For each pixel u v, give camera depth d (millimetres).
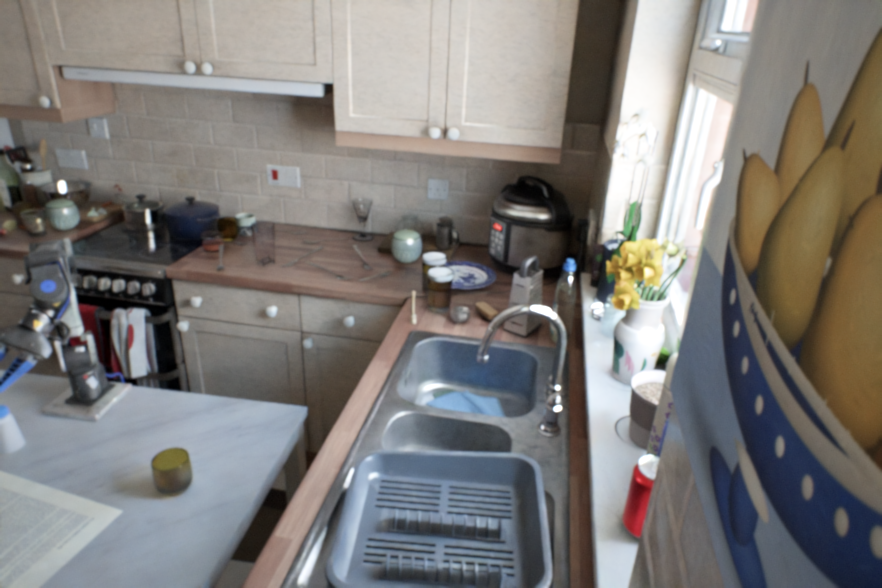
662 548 636
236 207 2693
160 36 2125
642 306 1250
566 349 1773
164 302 2222
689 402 556
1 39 2242
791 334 356
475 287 2094
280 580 1017
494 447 1446
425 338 1791
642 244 1319
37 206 2670
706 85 1388
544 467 1298
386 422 1417
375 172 2505
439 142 2099
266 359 2302
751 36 1061
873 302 274
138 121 2609
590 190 2353
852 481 273
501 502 1188
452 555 1075
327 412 2354
